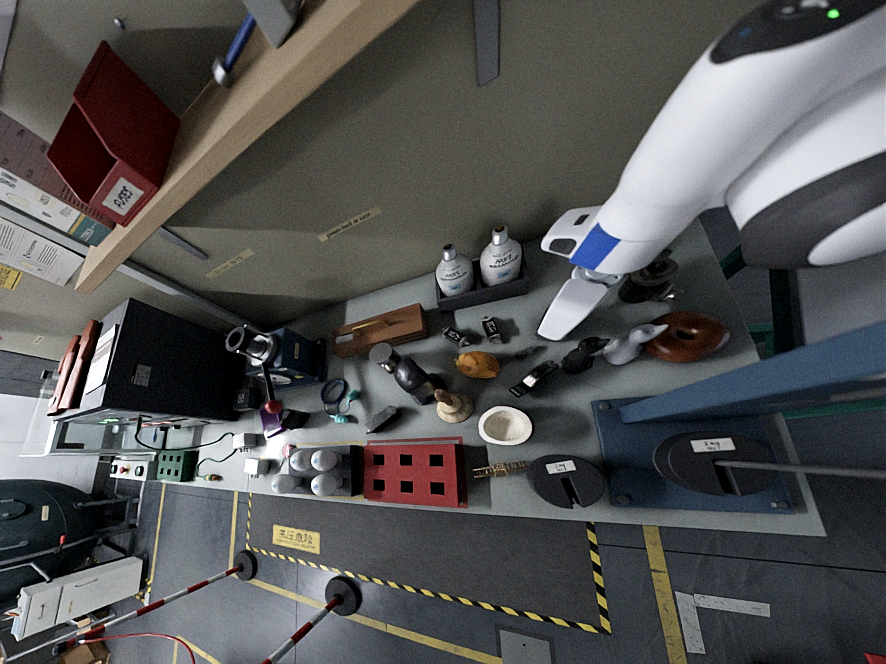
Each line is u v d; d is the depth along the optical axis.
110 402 0.569
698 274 0.388
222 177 0.384
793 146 0.155
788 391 0.160
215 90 0.254
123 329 0.604
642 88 0.287
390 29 0.244
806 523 0.293
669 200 0.194
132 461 1.115
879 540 0.664
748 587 0.758
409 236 0.513
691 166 0.171
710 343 0.341
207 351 0.797
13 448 2.698
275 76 0.179
